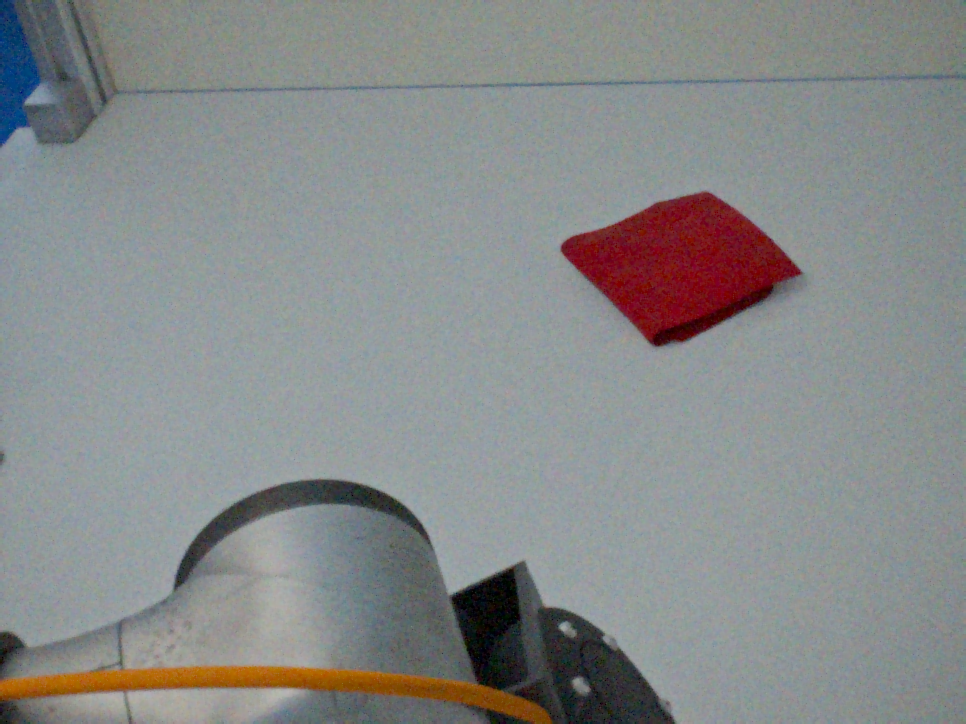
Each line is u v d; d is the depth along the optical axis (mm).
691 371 885
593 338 922
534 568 783
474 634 376
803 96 1101
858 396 847
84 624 801
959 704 681
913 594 733
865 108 1076
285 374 941
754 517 788
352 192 1093
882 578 743
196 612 326
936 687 690
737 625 734
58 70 1228
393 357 937
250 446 892
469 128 1138
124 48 1241
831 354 878
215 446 897
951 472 791
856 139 1047
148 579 820
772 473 810
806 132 1064
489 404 889
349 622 312
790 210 994
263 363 953
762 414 847
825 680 702
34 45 1210
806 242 965
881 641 714
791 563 760
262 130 1184
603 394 881
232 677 283
